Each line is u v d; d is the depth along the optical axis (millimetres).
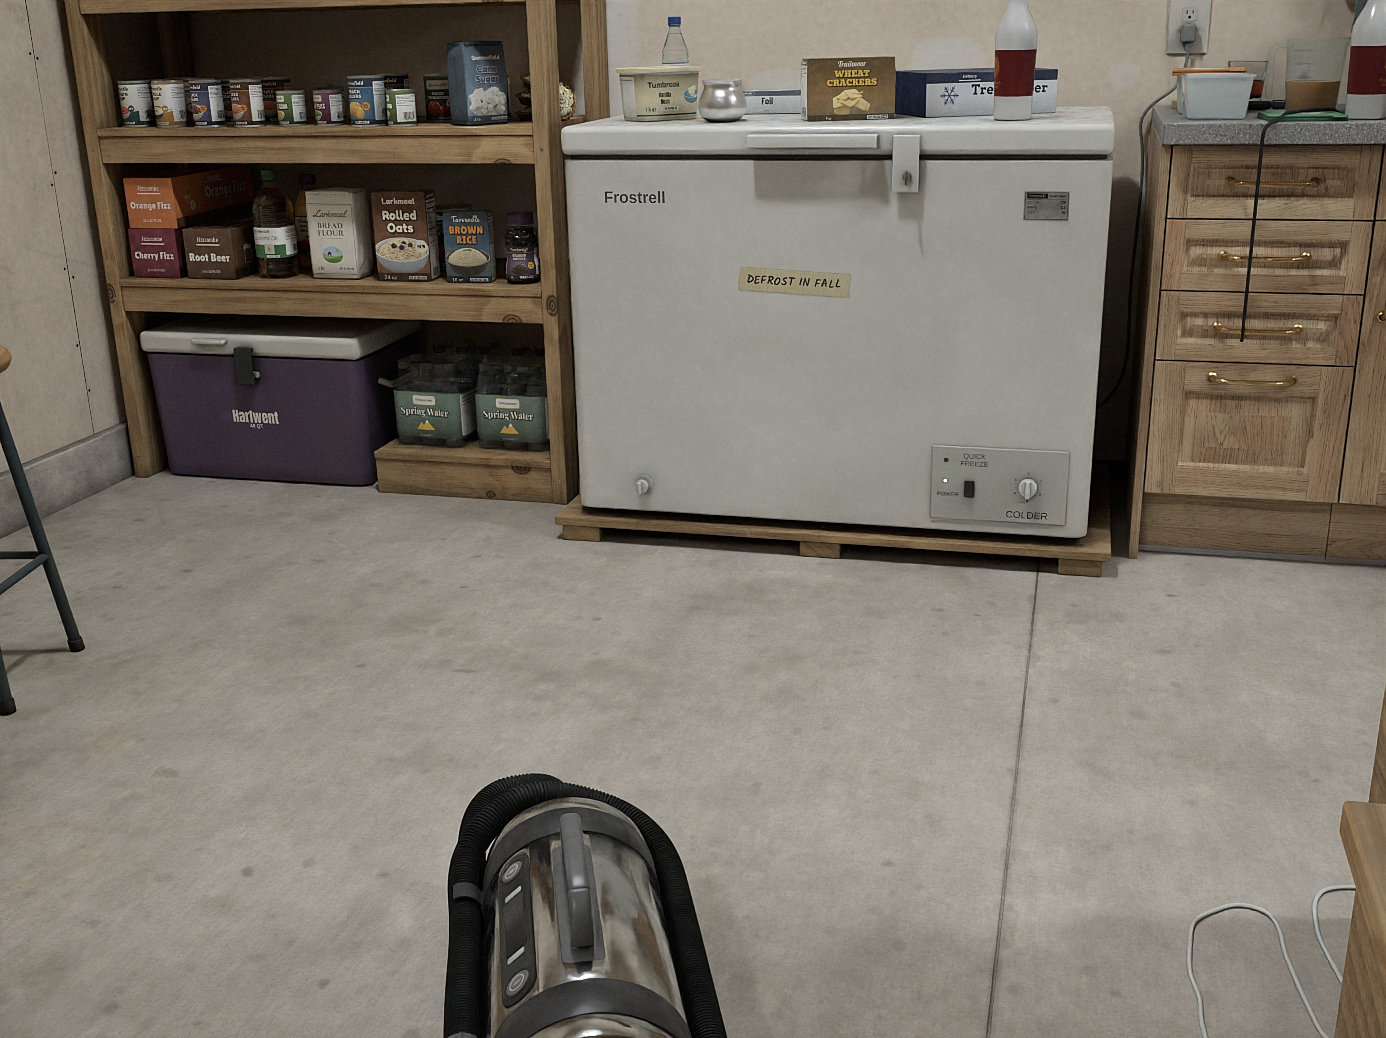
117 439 3817
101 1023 1725
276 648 2771
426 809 2184
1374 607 2844
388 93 3380
